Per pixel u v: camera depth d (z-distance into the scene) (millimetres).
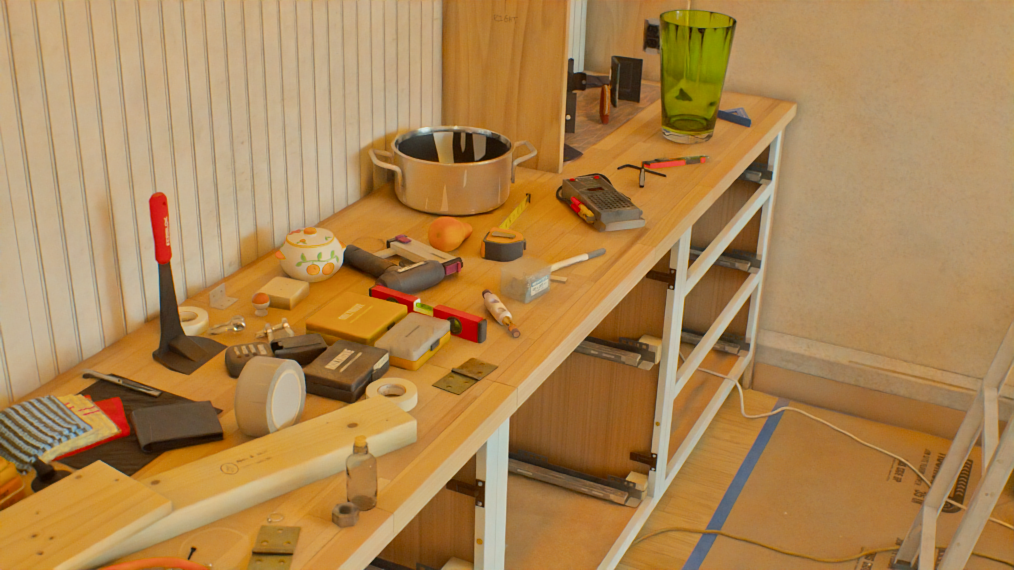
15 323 1711
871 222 3331
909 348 3424
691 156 2805
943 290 3314
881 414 3511
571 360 2855
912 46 3099
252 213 2184
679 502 3123
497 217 2450
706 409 3261
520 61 2627
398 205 2492
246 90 2090
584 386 2867
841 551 2951
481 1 2611
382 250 2240
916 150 3199
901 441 3422
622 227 2377
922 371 3424
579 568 2631
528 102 2657
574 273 2216
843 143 3280
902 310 3389
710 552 2936
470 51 2671
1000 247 3198
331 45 2296
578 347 2722
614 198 2450
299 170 2292
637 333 2746
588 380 2856
